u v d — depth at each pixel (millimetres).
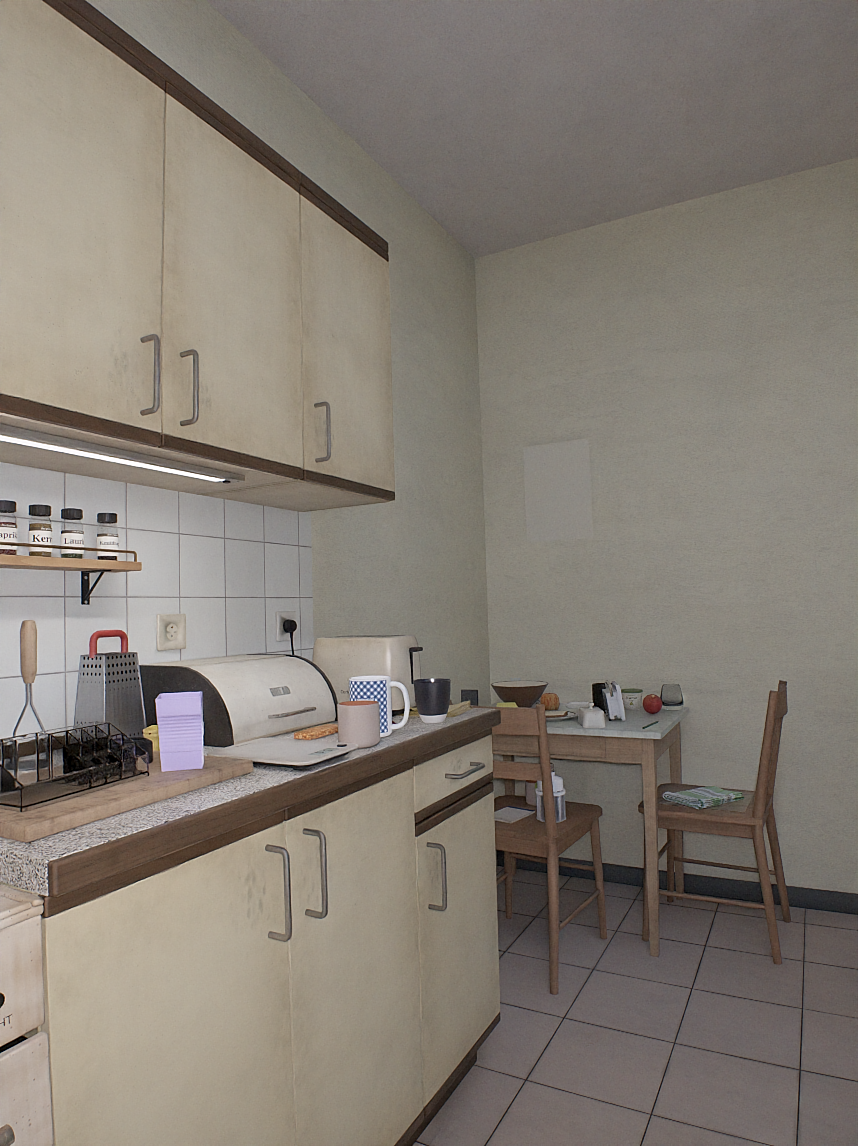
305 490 1725
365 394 1833
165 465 1321
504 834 2222
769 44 2025
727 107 2306
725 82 2188
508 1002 2037
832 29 1961
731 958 2232
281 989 1048
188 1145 873
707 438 2810
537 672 3118
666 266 2906
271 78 2060
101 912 793
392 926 1328
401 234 2717
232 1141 939
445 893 1434
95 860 768
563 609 3071
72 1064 745
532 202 2871
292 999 1068
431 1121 1548
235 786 1049
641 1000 2015
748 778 2693
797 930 2397
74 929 762
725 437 2777
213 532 1775
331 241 1732
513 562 3189
